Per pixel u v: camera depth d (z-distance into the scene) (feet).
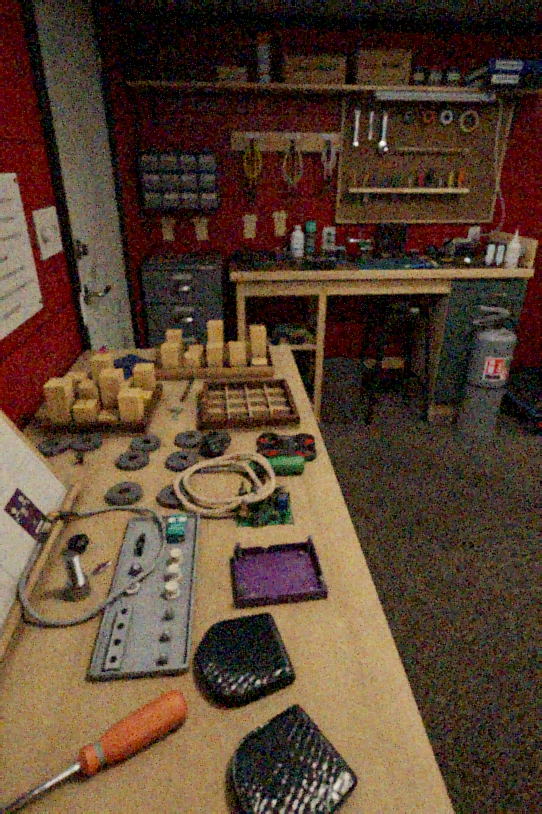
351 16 7.748
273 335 8.983
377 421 9.503
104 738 1.507
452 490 7.487
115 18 7.010
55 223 4.237
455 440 8.859
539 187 9.258
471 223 9.446
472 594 5.665
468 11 7.460
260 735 1.533
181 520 2.455
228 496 2.747
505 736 4.252
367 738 1.588
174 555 2.236
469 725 4.334
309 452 3.174
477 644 5.071
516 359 10.863
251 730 1.608
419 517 6.906
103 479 2.889
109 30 6.607
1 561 2.061
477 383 8.369
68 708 1.670
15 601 2.014
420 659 4.913
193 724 1.624
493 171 8.975
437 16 7.721
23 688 1.733
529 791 3.877
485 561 6.141
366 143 8.582
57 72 4.465
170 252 9.194
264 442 3.196
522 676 4.755
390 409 9.977
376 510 7.041
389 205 9.080
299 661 1.834
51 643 1.896
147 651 1.857
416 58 8.155
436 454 8.423
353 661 1.835
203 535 2.456
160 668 1.763
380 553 6.258
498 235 9.249
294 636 1.931
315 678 1.773
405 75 7.723
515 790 3.883
